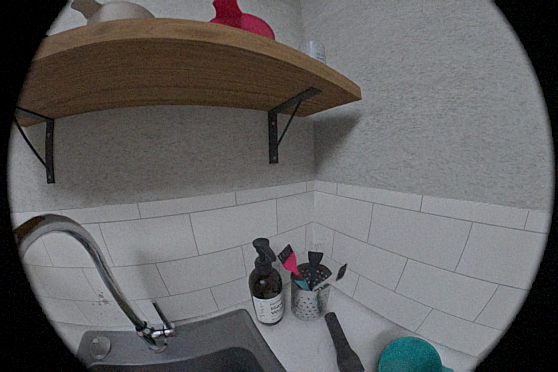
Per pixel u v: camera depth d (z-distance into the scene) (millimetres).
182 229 239
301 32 366
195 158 254
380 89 233
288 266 296
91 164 134
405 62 173
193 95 199
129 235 177
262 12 283
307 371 128
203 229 262
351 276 315
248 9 259
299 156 392
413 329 143
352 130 308
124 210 174
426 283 156
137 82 116
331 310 279
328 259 387
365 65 245
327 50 319
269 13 295
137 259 182
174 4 156
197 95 202
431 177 175
